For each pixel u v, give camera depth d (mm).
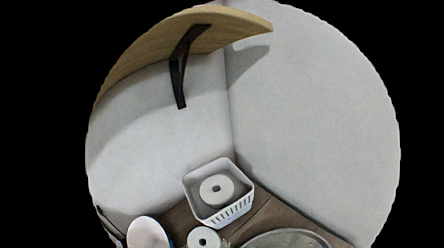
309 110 166
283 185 328
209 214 240
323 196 222
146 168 217
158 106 184
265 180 392
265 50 148
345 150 141
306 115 175
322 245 180
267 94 213
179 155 285
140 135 177
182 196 354
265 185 410
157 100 175
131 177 184
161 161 248
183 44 87
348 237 165
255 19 53
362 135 102
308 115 172
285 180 310
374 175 94
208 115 298
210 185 277
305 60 114
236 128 364
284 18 63
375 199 89
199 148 328
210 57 202
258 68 188
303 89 152
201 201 269
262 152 328
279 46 125
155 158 230
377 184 86
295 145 229
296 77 147
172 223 269
